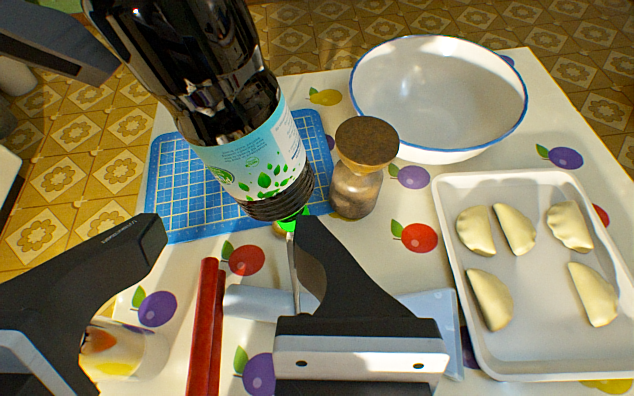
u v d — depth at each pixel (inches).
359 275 4.28
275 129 6.80
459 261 15.89
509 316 14.24
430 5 81.86
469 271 15.22
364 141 13.73
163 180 19.58
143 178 19.89
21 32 4.26
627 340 13.78
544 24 75.08
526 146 19.61
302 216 5.63
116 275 5.01
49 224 53.42
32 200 56.21
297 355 2.95
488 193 17.94
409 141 20.17
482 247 15.79
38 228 53.13
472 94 20.65
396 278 15.78
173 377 14.02
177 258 16.96
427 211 17.63
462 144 19.43
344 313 3.70
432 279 15.66
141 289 16.18
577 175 18.33
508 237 16.14
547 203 17.42
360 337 3.03
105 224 52.84
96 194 56.15
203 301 13.19
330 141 20.66
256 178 7.33
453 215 17.34
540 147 19.51
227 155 6.65
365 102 20.72
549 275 15.39
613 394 12.86
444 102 21.56
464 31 75.31
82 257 4.61
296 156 7.81
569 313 14.46
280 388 3.12
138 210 18.67
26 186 57.93
